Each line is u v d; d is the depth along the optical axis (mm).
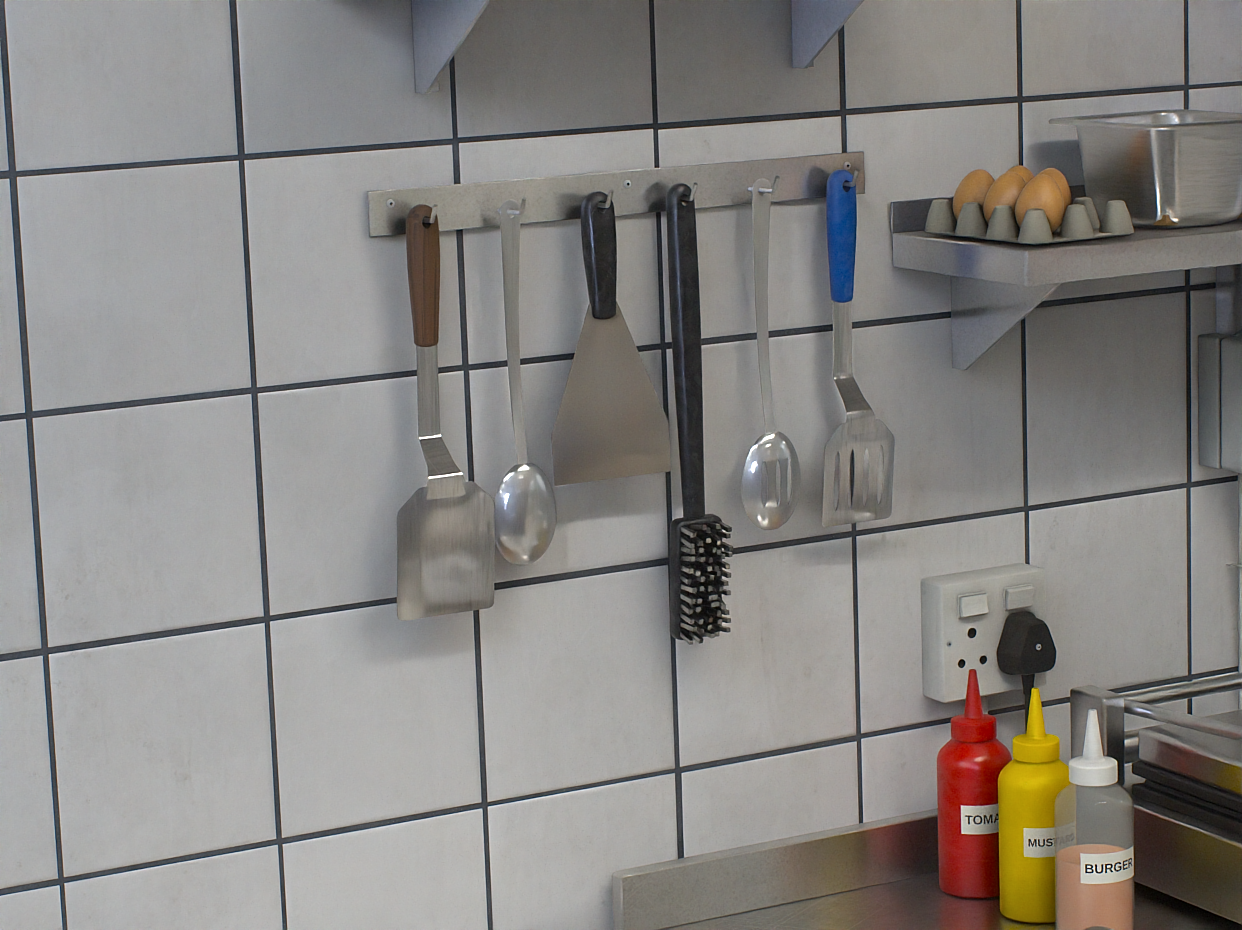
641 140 2930
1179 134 2977
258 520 2803
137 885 2793
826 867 3098
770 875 3069
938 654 3128
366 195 2809
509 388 2873
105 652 2750
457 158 2847
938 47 3069
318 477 2823
